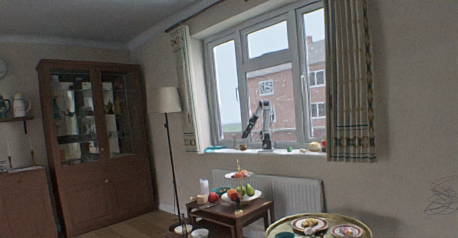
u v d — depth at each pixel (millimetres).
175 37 2700
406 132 1526
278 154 2118
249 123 2448
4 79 2466
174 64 2757
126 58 3585
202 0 2459
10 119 2401
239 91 2614
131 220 3206
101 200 2949
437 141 1422
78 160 3042
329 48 1636
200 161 2860
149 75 3328
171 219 3159
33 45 2684
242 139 2694
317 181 1879
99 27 2798
